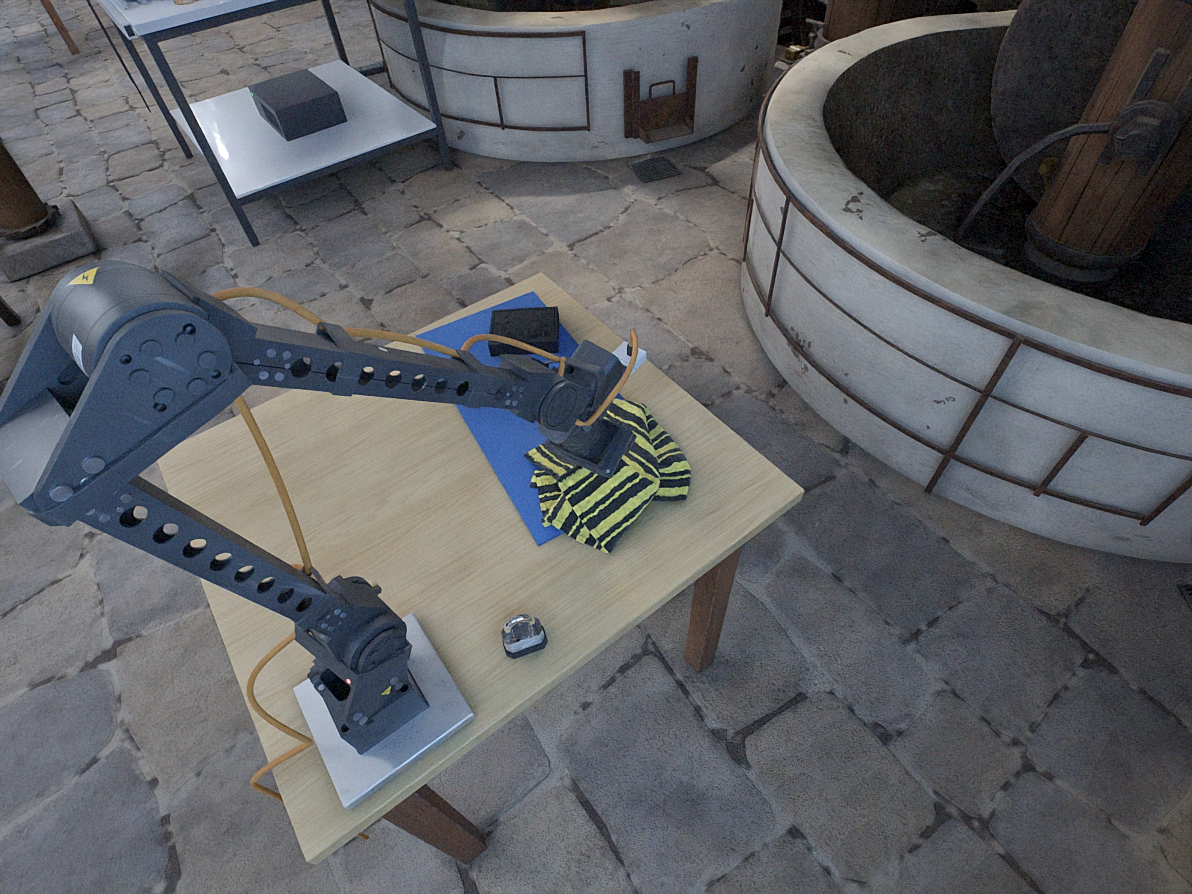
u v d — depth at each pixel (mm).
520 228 2760
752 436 1954
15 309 2555
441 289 2504
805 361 1971
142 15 2152
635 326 2310
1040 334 1345
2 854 1312
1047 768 1335
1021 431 1512
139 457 349
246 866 1285
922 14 3394
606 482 919
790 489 952
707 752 1387
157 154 3402
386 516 953
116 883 1273
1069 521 1621
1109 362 1295
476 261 2614
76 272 353
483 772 1381
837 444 1922
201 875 1277
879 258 1548
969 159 2639
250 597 499
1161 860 1222
